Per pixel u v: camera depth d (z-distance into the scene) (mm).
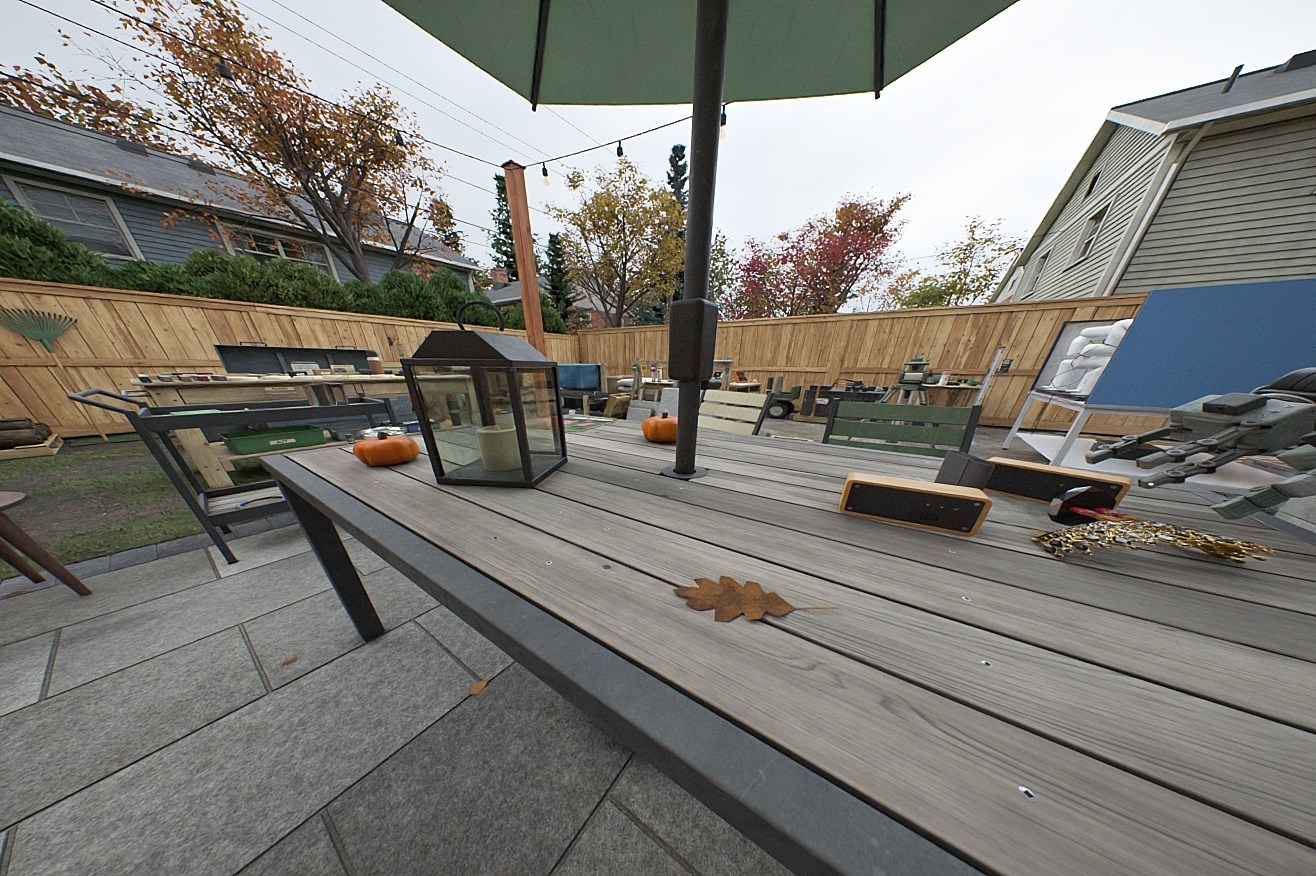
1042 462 2902
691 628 266
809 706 206
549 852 548
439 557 359
